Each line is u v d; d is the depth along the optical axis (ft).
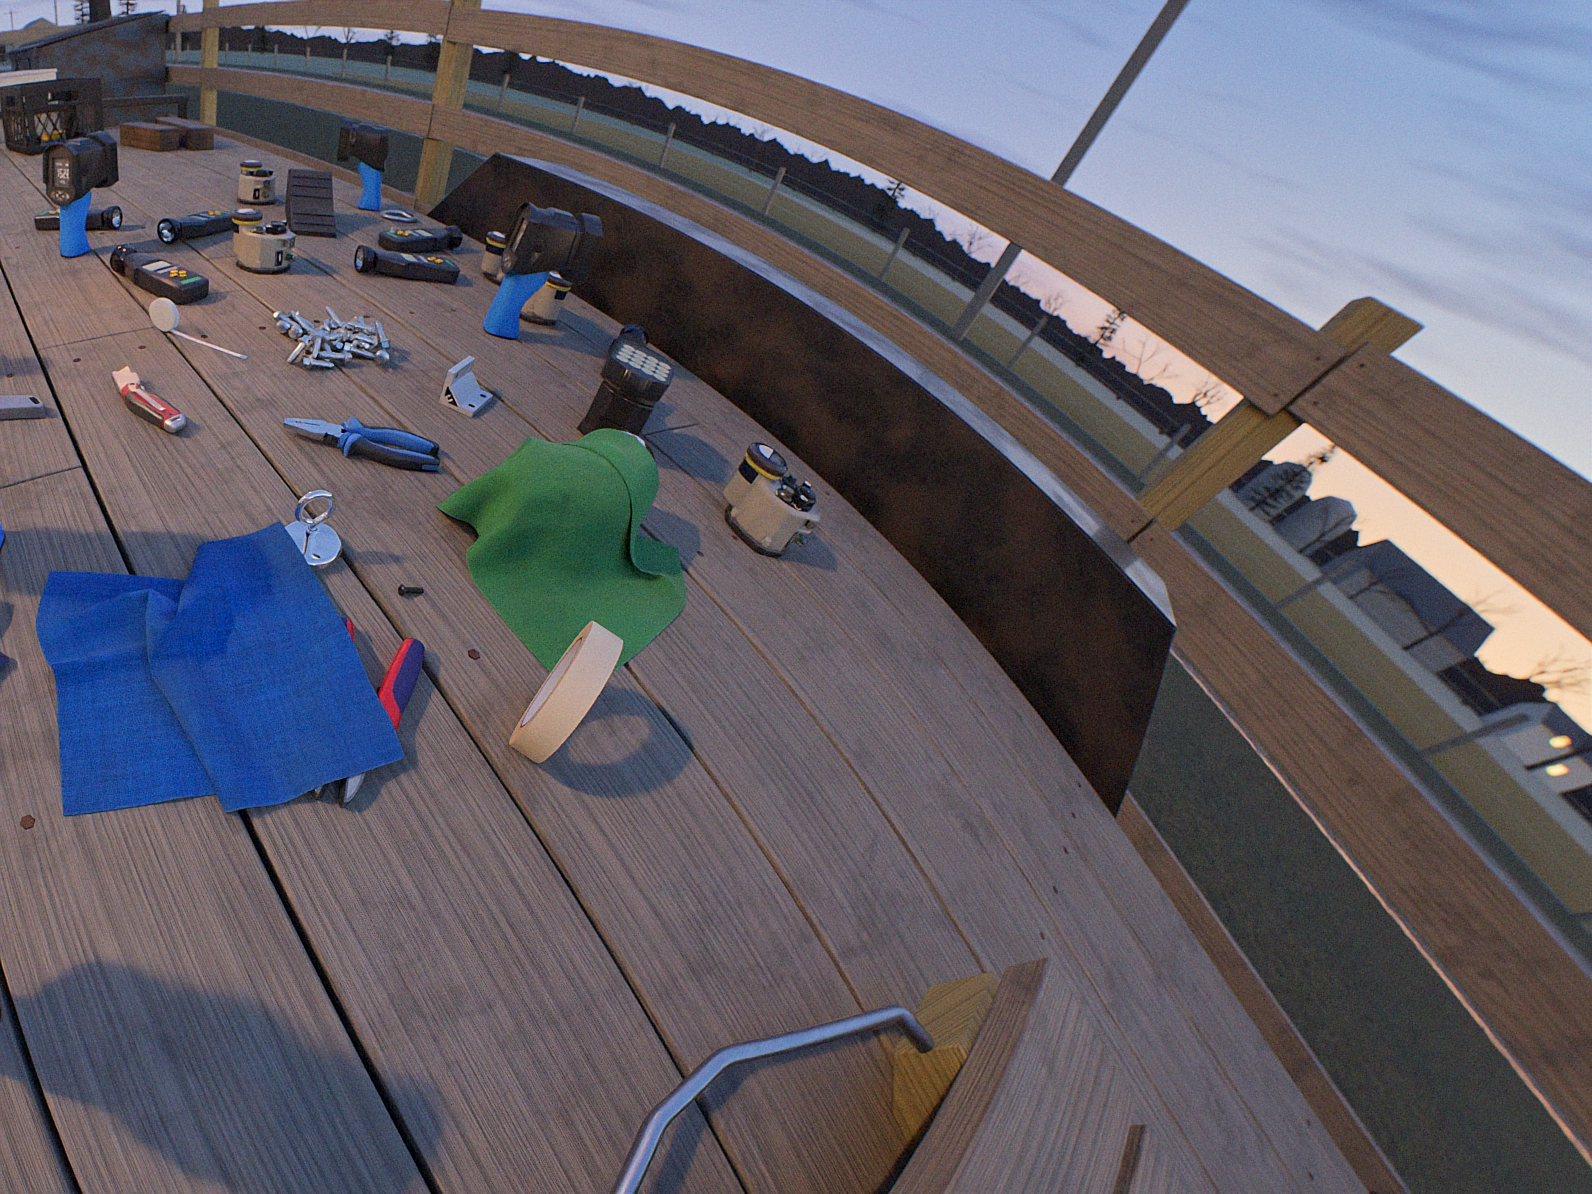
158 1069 0.979
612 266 3.311
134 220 3.929
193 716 1.403
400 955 1.127
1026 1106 0.448
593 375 2.730
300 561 1.720
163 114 11.917
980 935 0.995
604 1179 0.817
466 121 5.336
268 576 1.731
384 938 1.149
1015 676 1.682
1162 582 1.149
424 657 1.588
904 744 1.425
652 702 1.518
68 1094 0.937
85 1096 0.938
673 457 2.318
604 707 1.505
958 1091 0.562
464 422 2.310
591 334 3.098
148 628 1.500
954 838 1.199
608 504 1.627
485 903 1.192
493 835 1.288
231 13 8.050
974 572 1.818
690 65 2.970
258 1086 0.966
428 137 5.975
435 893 1.208
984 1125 0.456
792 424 2.602
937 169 1.853
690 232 2.807
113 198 4.399
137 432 2.151
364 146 3.940
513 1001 1.061
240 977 1.095
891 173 2.135
